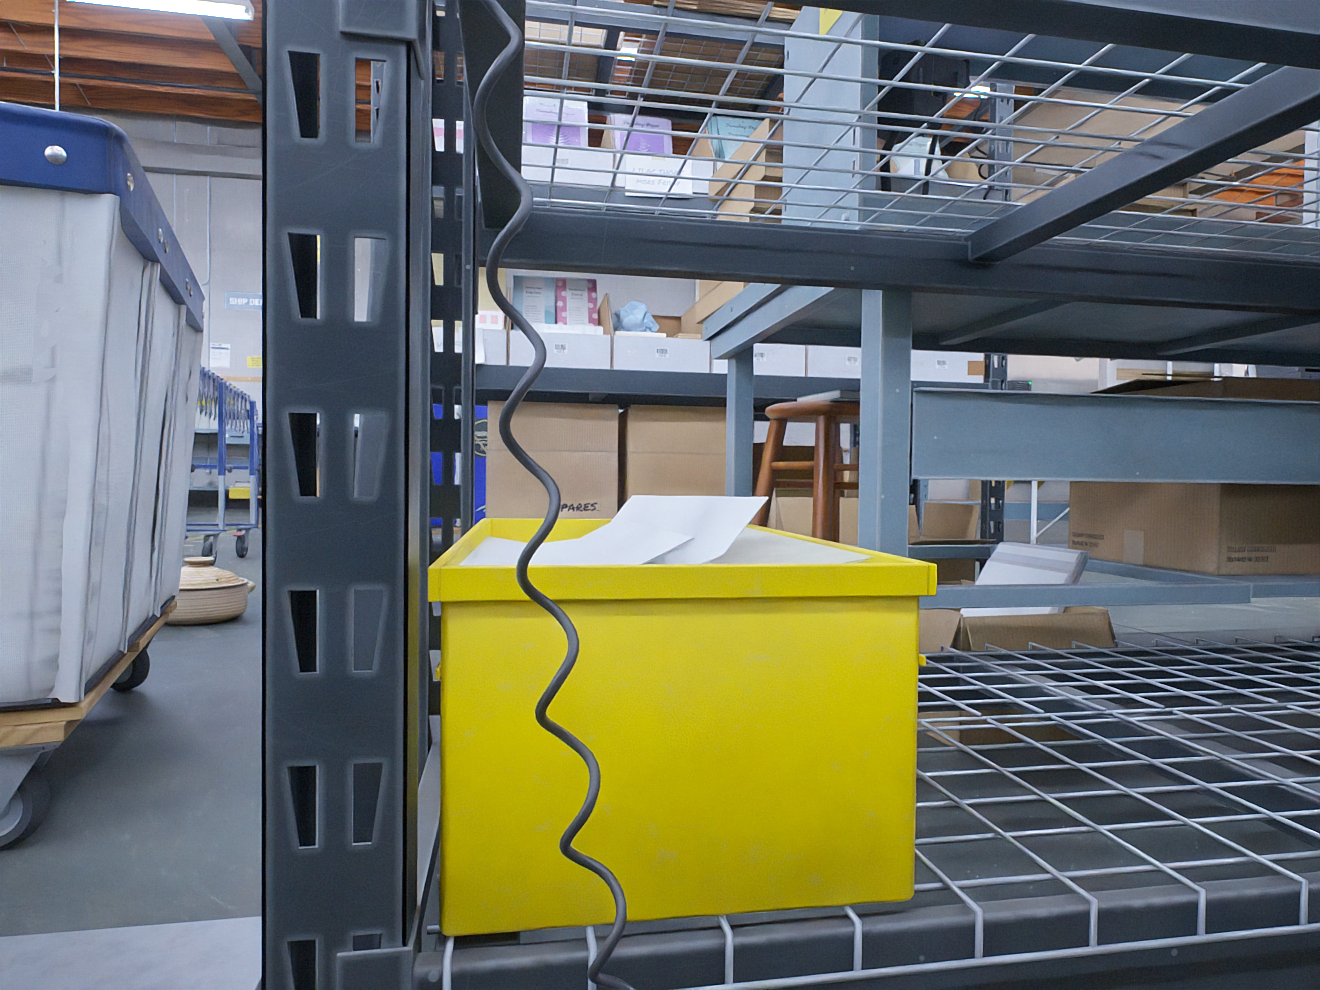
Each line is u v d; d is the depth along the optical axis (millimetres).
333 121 355
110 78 8402
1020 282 1054
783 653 405
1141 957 440
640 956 389
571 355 2430
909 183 1412
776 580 399
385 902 367
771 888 407
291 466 355
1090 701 845
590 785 345
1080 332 2003
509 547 649
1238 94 654
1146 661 1102
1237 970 451
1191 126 700
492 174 765
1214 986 448
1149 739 714
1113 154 10460
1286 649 1095
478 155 720
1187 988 445
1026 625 1287
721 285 1771
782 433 2225
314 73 390
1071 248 1086
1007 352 2090
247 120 9541
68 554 864
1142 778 1167
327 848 362
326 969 363
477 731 381
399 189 360
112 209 845
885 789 416
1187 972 445
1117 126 9640
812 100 1227
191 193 9726
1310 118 627
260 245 9880
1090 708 819
